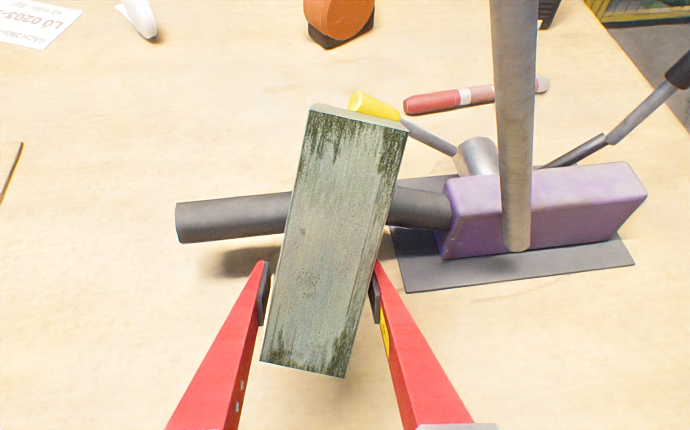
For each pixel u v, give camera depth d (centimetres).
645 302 32.9
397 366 14.2
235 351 14.3
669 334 31.6
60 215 36.2
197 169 39.1
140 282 33.1
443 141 30.9
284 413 28.3
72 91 44.3
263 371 29.7
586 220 32.1
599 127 42.8
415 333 15.2
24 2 52.3
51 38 48.6
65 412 28.1
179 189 37.9
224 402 12.2
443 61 47.9
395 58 48.0
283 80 45.7
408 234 35.4
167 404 28.4
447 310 32.3
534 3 15.9
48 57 47.1
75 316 31.5
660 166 40.2
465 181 31.1
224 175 38.8
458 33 50.7
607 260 34.4
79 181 38.1
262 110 43.3
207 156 39.9
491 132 42.2
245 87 45.1
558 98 44.9
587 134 42.3
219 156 40.0
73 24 50.4
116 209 36.6
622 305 32.7
